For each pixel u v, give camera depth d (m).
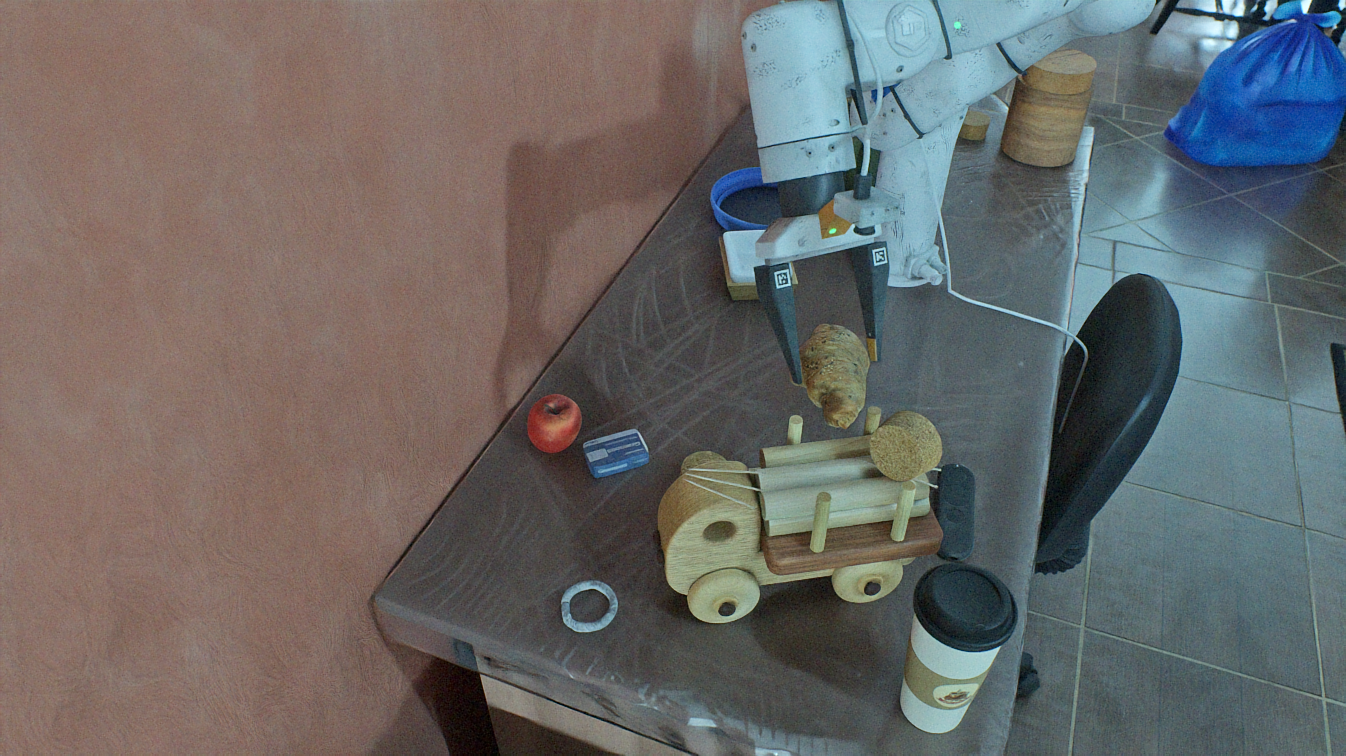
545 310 1.219
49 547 0.604
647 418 1.172
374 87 0.796
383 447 0.944
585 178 1.235
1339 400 2.341
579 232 1.259
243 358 0.729
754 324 1.311
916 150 1.266
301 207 0.749
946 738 0.857
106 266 0.594
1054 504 1.214
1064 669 1.785
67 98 0.541
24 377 0.559
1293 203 3.045
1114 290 1.349
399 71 0.822
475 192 0.989
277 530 0.819
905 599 0.971
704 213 1.527
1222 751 1.658
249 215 0.699
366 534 0.953
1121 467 1.144
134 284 0.618
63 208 0.556
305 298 0.780
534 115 1.067
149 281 0.628
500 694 1.060
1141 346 1.192
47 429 0.582
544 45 1.048
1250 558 1.976
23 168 0.527
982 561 1.006
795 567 0.881
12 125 0.515
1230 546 2.001
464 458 1.111
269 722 0.874
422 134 0.877
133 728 0.712
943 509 1.042
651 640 0.936
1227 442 2.233
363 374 0.882
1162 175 3.178
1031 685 1.717
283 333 0.765
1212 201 3.053
